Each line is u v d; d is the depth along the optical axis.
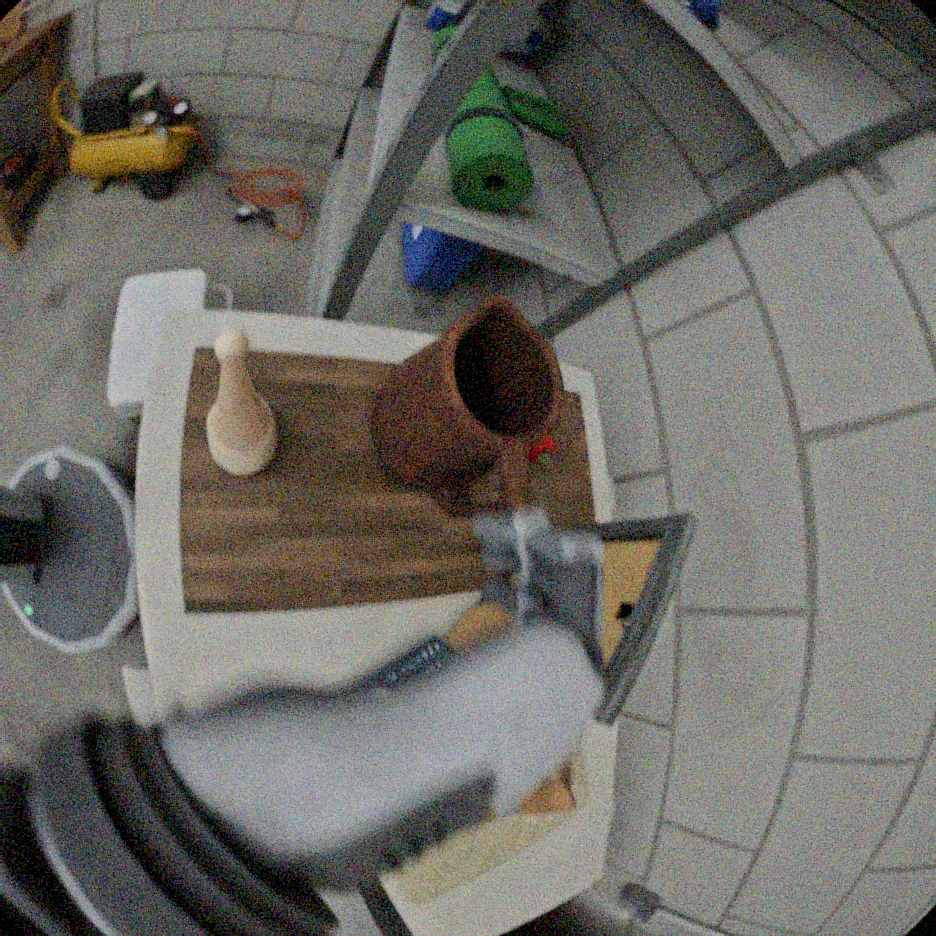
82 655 0.665
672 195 0.507
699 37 0.146
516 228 0.506
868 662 0.244
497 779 0.051
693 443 0.523
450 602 0.401
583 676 0.065
